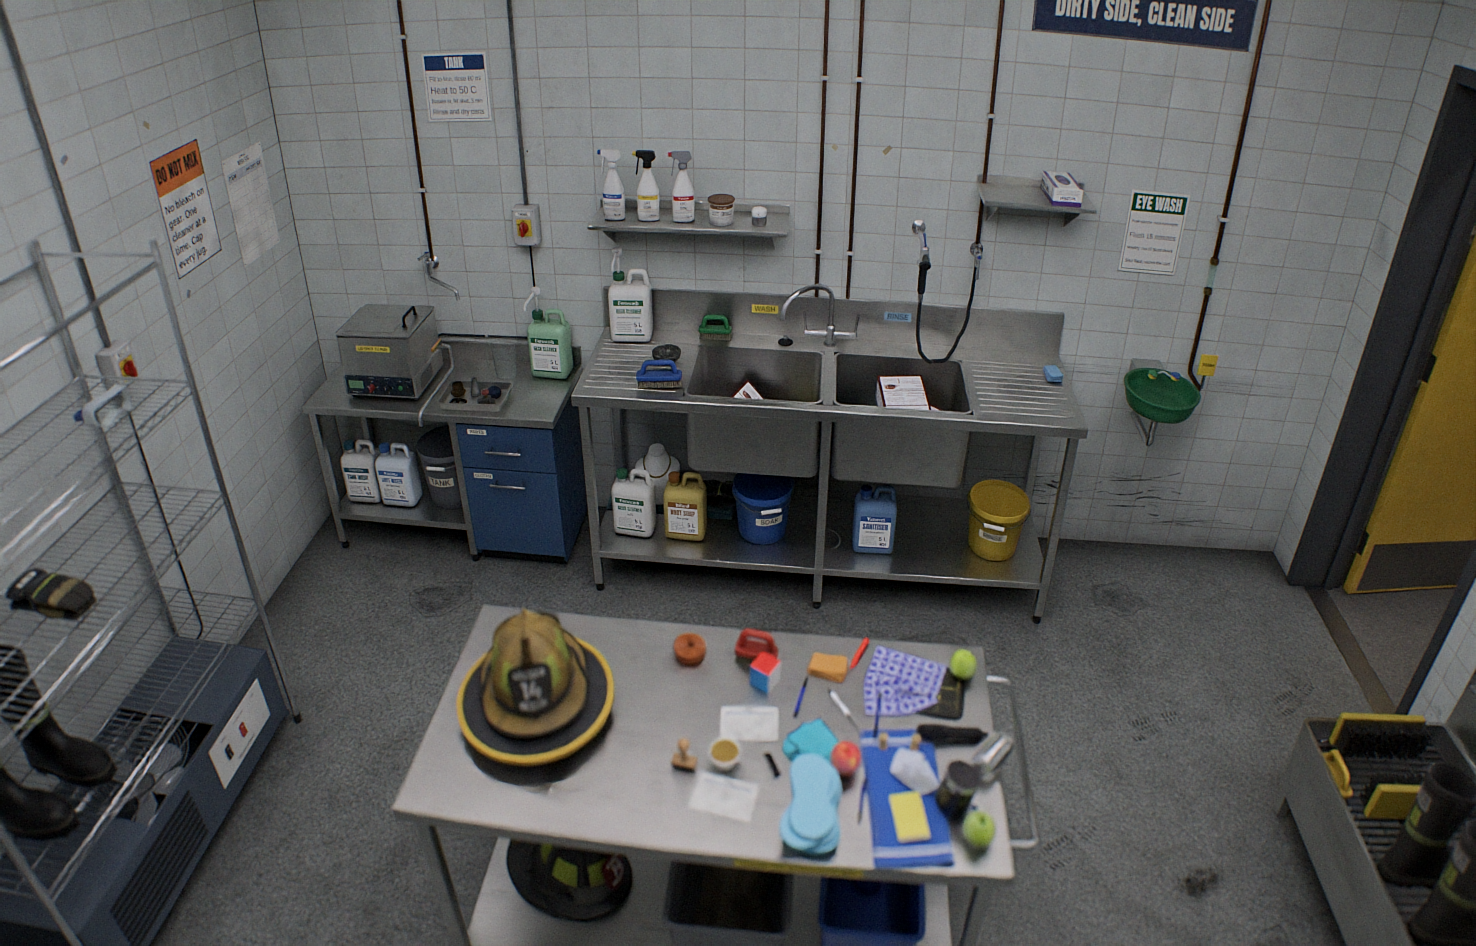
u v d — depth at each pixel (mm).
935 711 2313
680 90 3587
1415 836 2345
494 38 3556
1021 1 3275
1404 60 3167
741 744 2236
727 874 2581
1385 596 4000
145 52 2965
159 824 2616
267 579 3975
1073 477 4223
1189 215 3574
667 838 2013
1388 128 3293
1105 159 3514
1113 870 2915
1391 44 3149
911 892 2541
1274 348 3794
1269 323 3744
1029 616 3949
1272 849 2941
